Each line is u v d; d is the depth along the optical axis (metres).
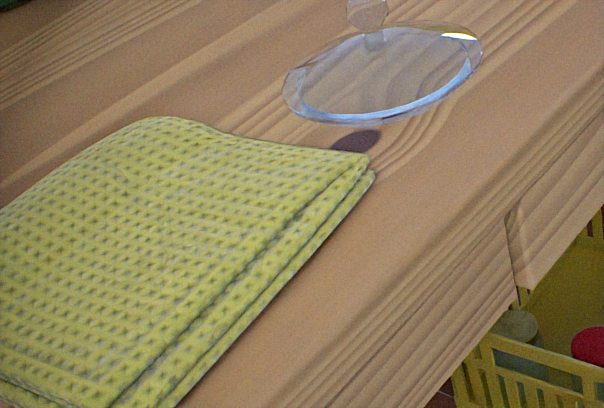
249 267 0.283
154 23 0.523
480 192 0.312
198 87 0.430
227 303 0.270
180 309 0.268
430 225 0.296
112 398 0.242
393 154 0.338
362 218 0.307
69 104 0.449
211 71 0.443
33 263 0.300
